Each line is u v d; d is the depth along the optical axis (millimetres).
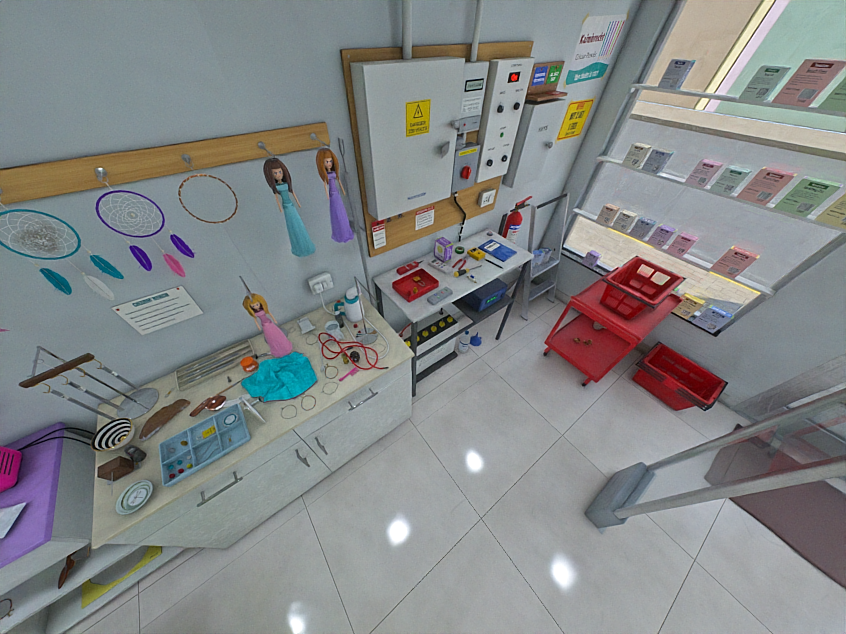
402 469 1733
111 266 835
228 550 1468
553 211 2432
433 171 1261
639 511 1229
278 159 878
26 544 829
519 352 2347
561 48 1403
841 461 654
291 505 1602
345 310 1384
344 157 1097
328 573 1410
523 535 1520
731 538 1525
